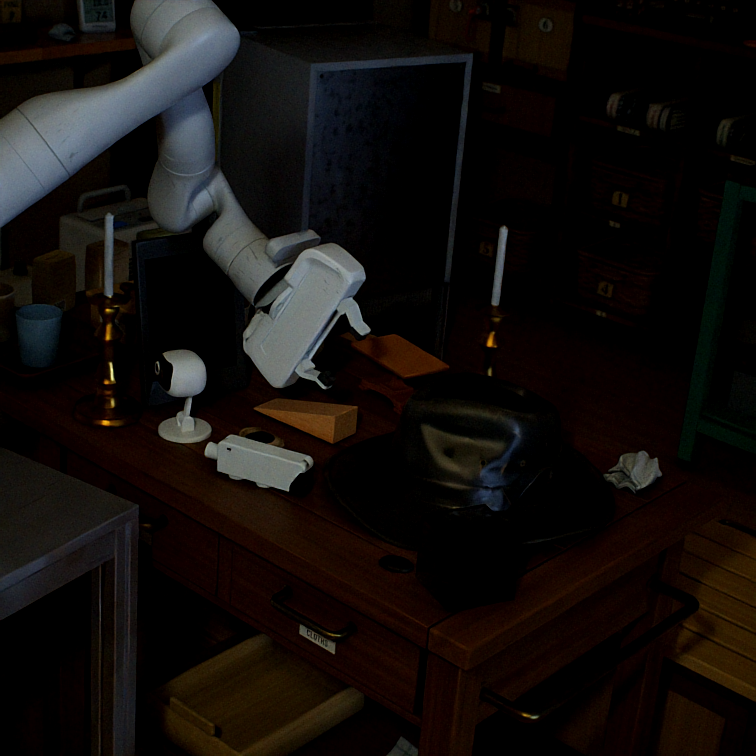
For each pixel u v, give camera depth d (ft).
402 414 5.736
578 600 5.379
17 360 6.734
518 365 13.448
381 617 5.152
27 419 6.360
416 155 12.178
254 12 16.789
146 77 5.158
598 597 5.782
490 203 15.563
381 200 12.140
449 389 5.832
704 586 7.326
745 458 12.015
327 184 11.765
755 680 6.607
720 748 6.871
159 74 5.170
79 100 5.130
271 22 16.648
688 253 13.797
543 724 7.601
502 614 5.114
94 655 5.900
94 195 11.635
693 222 13.675
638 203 13.675
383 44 12.187
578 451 6.207
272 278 6.229
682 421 12.590
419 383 6.888
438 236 12.640
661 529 5.766
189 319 6.443
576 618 5.697
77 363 6.649
